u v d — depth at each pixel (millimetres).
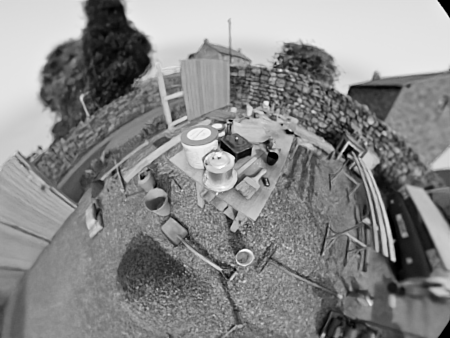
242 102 3634
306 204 1267
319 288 410
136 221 1190
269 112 1422
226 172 524
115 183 1626
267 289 625
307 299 372
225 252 985
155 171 1812
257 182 613
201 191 1142
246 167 712
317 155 1883
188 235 1128
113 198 1400
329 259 621
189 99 2579
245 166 718
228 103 3916
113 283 479
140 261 718
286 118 1358
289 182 1560
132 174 1640
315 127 2346
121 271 533
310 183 1503
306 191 1412
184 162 770
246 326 338
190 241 1081
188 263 897
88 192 1419
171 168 1834
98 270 510
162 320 269
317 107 1960
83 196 1344
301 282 567
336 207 1100
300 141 1655
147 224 1182
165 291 511
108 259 697
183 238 1094
